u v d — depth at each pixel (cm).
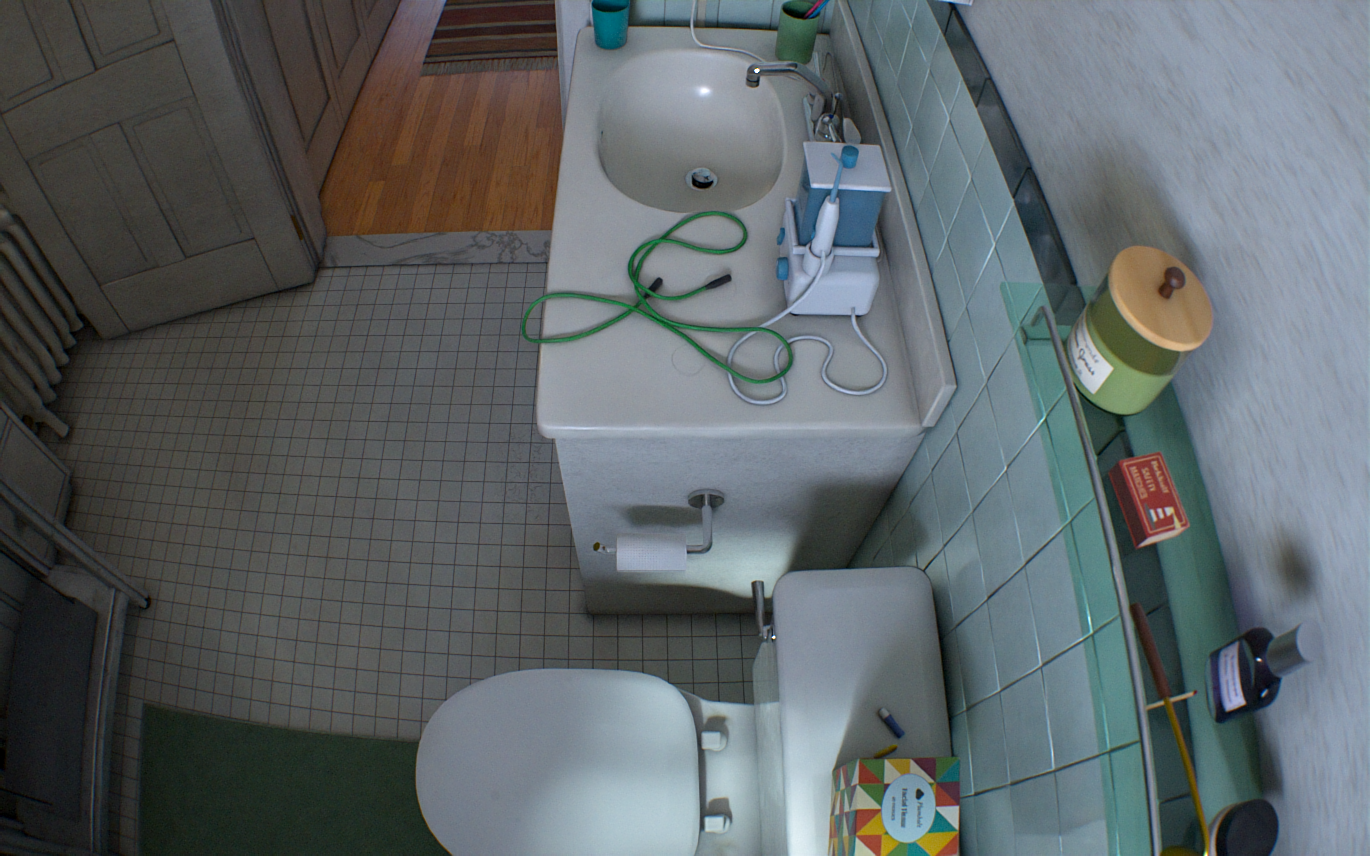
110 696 137.5
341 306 214.4
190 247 190.3
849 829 74.5
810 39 144.5
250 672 157.8
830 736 89.8
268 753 147.6
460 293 218.6
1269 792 36.9
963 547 96.3
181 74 148.6
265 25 181.7
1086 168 67.1
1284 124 39.5
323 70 228.4
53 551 164.1
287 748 148.9
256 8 170.7
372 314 213.4
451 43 282.5
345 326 210.8
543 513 185.6
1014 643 79.6
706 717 125.7
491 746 116.3
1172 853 34.8
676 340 112.8
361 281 219.4
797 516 132.2
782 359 112.1
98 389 194.3
